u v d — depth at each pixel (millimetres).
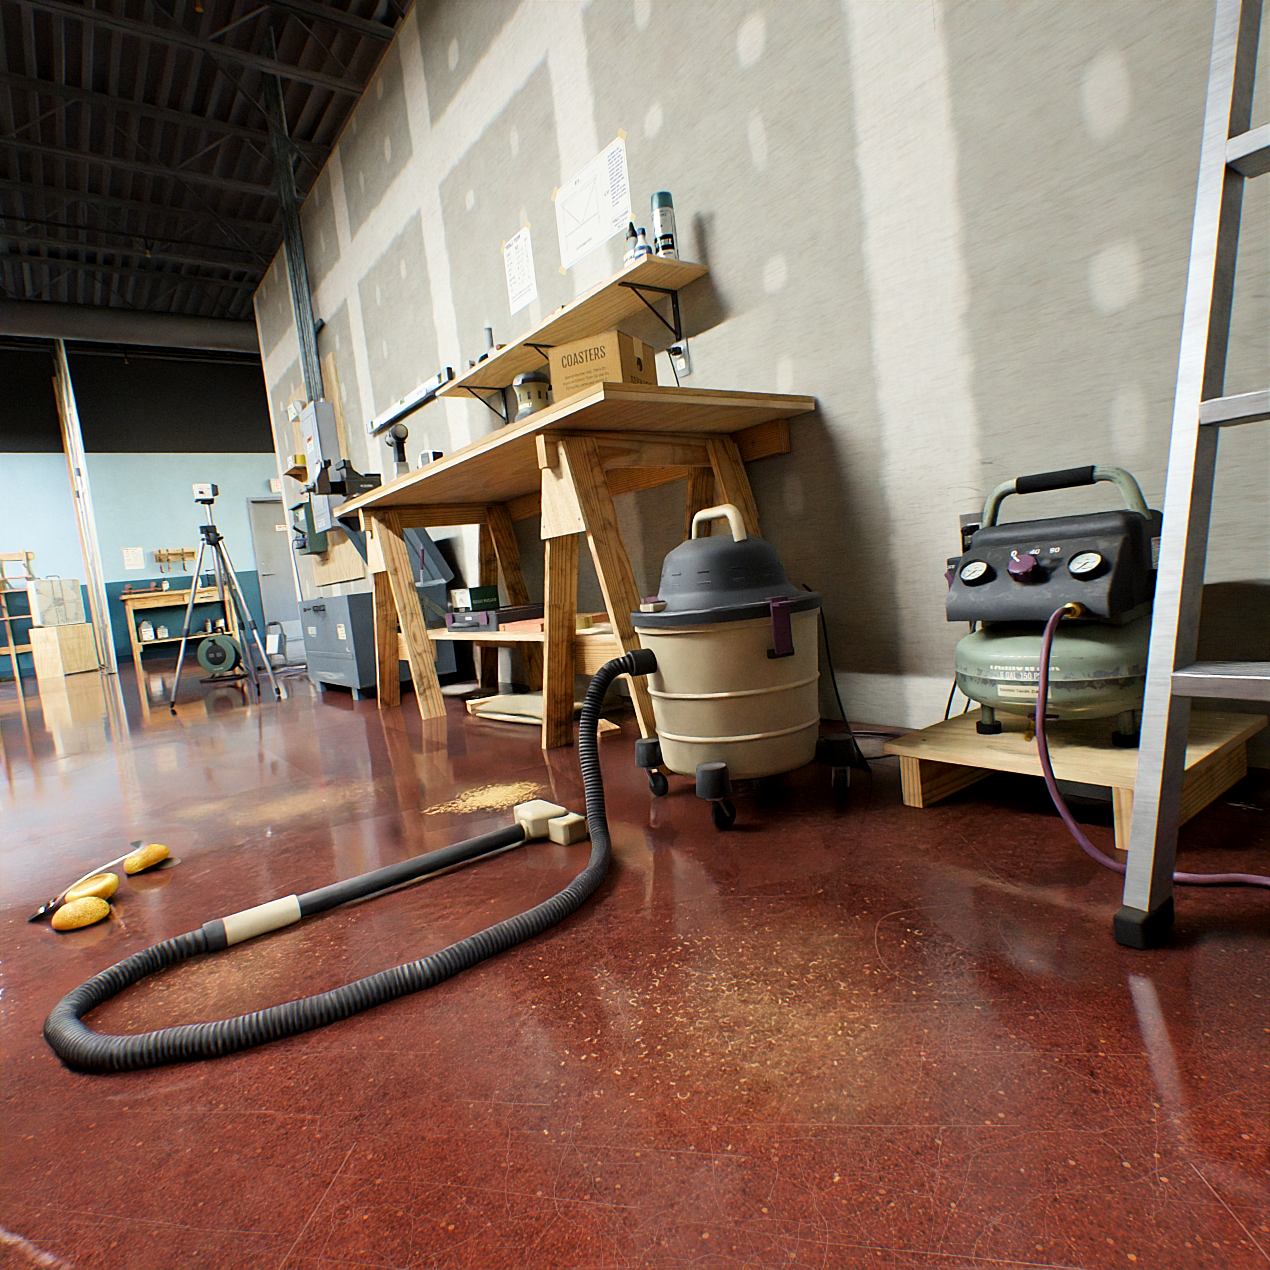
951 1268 486
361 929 1084
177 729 3296
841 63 1780
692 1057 722
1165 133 1310
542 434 1805
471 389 3208
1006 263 1547
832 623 2025
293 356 5728
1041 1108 610
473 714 2813
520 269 3019
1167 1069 637
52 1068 824
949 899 976
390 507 2994
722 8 2038
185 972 1013
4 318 6792
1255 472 1275
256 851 1492
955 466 1693
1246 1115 580
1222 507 1317
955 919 923
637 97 2348
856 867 1104
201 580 10546
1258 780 1266
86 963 1075
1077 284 1449
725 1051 725
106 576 9898
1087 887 966
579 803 1566
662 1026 775
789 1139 607
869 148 1753
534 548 3233
